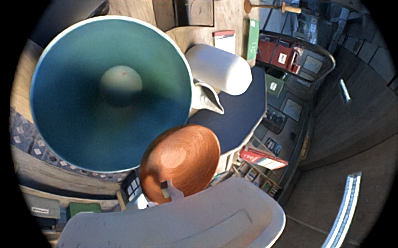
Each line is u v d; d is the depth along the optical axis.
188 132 0.133
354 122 0.760
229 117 0.306
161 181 0.116
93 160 0.072
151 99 0.174
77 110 0.063
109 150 0.104
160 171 0.122
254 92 0.351
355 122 0.727
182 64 0.099
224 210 0.057
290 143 2.904
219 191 0.078
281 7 0.121
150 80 0.155
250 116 0.294
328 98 2.164
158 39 0.069
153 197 0.083
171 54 0.092
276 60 1.223
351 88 0.954
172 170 0.140
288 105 3.840
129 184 1.172
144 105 0.175
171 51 0.086
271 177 2.481
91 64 0.062
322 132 2.120
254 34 0.269
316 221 0.596
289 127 3.255
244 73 0.127
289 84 4.015
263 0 0.937
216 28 0.195
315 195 1.079
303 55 2.493
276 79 1.482
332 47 1.630
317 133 2.440
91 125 0.089
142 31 0.055
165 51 0.090
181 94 0.144
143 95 0.172
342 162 0.811
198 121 0.320
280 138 3.119
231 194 0.072
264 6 0.154
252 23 0.224
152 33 0.059
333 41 1.407
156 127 0.170
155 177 0.109
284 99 4.097
